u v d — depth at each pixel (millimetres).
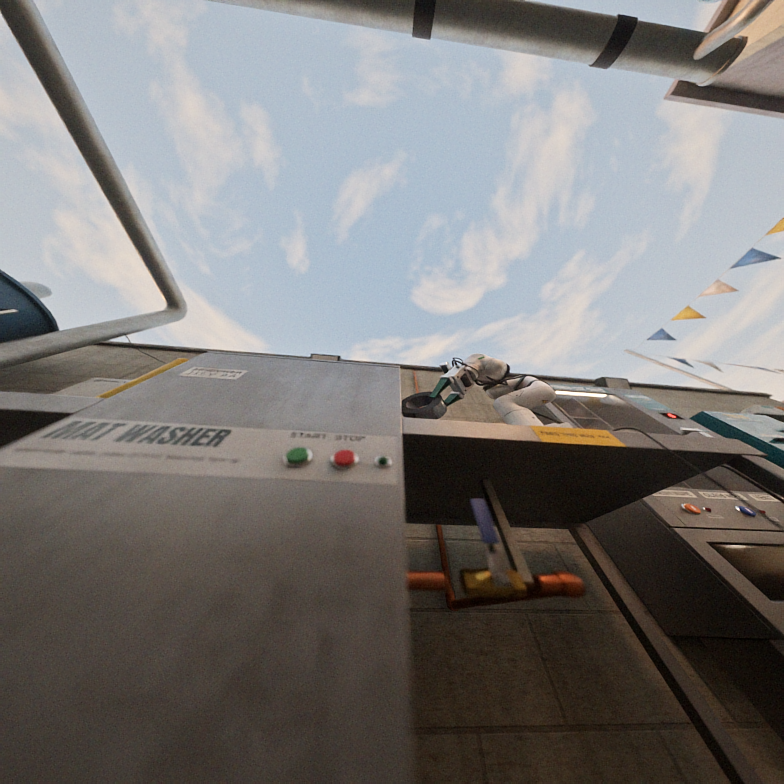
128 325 1584
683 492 775
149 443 320
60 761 124
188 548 215
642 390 2174
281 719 141
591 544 705
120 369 1627
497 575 264
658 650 511
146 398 409
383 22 1041
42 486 254
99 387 1182
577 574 756
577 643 612
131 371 1617
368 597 196
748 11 906
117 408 378
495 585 258
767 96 3512
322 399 458
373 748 136
